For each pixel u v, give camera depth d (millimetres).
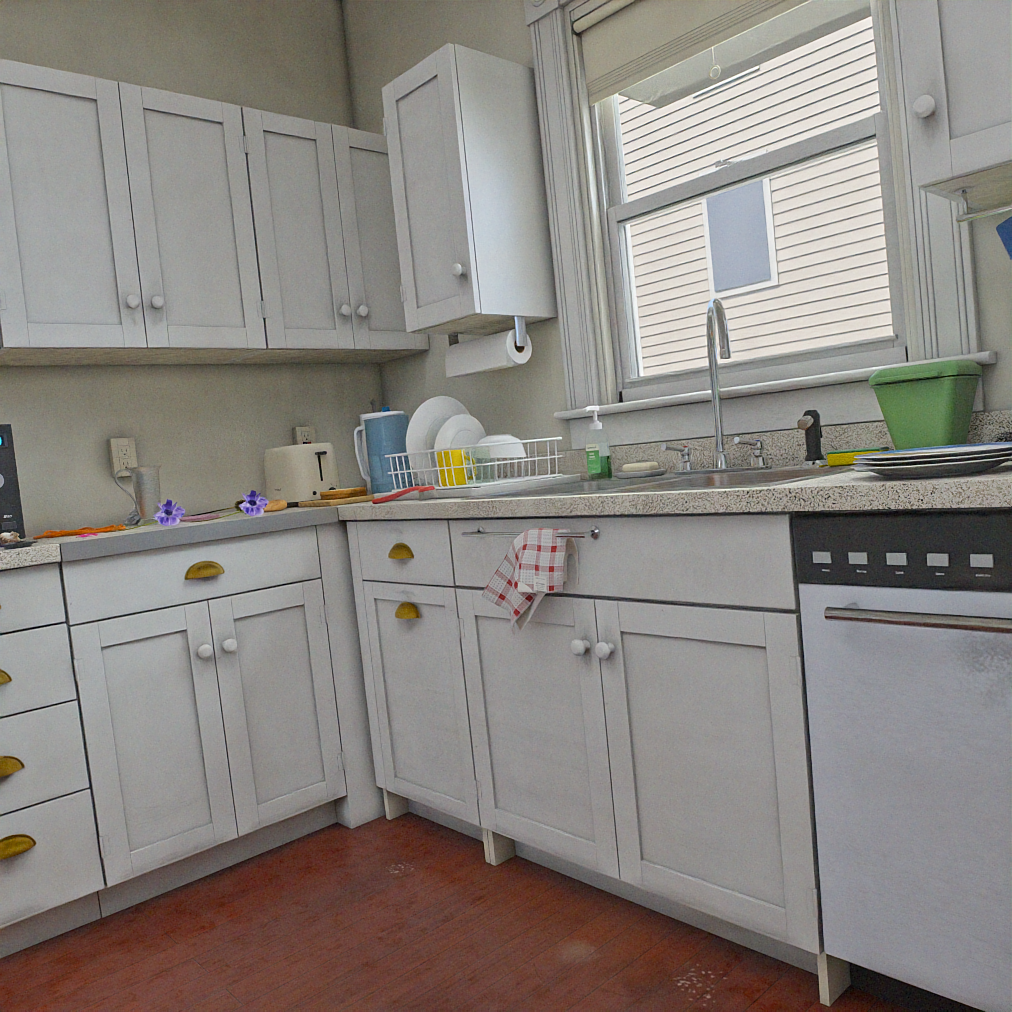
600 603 1727
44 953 1884
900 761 1306
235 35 2856
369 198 2838
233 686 2186
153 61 2666
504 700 1994
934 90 1410
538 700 1908
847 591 1339
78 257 2216
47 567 1897
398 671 2304
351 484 3132
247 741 2207
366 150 2833
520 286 2428
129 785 2011
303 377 3008
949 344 1728
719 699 1550
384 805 2490
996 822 1210
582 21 2322
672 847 1671
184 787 2100
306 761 2330
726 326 1800
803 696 1423
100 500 2538
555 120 2429
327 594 2380
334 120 3114
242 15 2874
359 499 2489
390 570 2261
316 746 2352
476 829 2269
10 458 1992
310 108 3047
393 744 2364
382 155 2877
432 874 2099
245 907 2019
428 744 2240
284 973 1732
